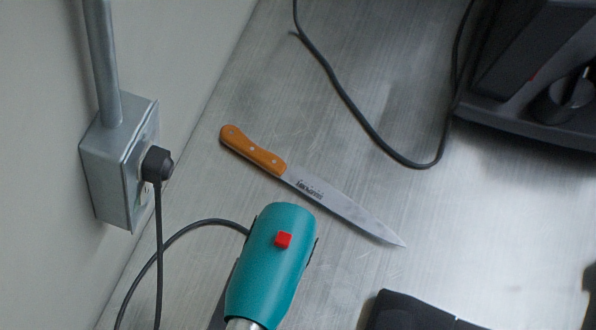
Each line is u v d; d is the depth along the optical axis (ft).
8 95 0.946
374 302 2.297
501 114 2.520
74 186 1.406
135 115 1.354
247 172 2.509
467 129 2.647
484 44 2.664
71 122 1.238
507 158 2.593
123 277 2.294
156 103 1.366
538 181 2.551
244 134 2.526
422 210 2.471
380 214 2.455
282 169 2.461
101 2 0.994
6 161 1.027
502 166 2.576
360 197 2.483
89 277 1.861
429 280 2.345
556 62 2.625
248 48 2.780
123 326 2.214
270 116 2.629
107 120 1.309
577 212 2.496
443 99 2.709
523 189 2.533
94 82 1.273
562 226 2.467
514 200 2.510
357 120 2.641
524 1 2.393
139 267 2.314
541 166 2.582
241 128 2.597
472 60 2.634
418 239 2.416
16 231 1.184
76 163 1.359
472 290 2.336
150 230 2.380
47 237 1.364
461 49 2.828
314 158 2.551
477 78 2.503
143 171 1.427
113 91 1.219
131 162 1.348
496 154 2.600
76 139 1.302
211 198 2.452
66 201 1.393
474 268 2.375
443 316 2.231
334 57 2.781
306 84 2.710
